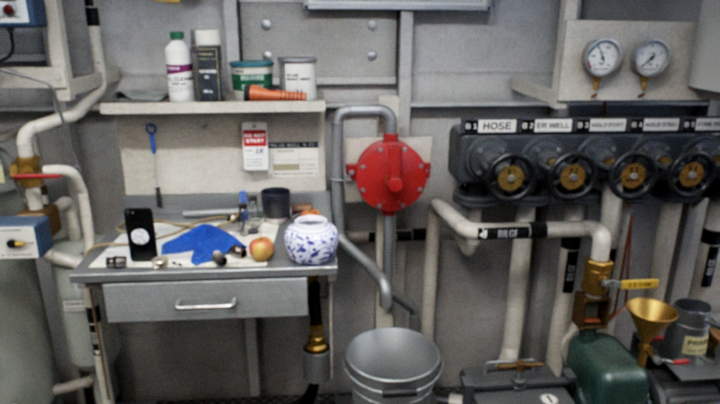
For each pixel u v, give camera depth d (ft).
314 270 4.339
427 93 6.253
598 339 5.467
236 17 5.616
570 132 5.297
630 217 5.470
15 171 4.547
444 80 6.224
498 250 6.951
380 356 5.544
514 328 6.121
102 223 6.398
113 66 5.870
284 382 7.286
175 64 4.740
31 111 5.938
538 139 5.227
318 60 5.941
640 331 4.925
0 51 5.631
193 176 5.400
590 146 5.236
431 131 6.395
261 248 4.336
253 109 4.880
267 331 7.026
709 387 5.362
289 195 5.178
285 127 5.328
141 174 5.349
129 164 5.308
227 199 5.489
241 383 7.235
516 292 5.987
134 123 5.192
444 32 6.059
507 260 7.006
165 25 5.788
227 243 4.665
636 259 7.168
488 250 6.938
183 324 6.894
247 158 5.268
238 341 7.036
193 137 5.281
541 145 5.184
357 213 6.632
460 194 5.599
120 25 5.748
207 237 4.726
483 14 6.034
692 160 4.780
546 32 6.153
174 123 5.225
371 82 6.055
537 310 7.009
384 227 5.574
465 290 7.089
